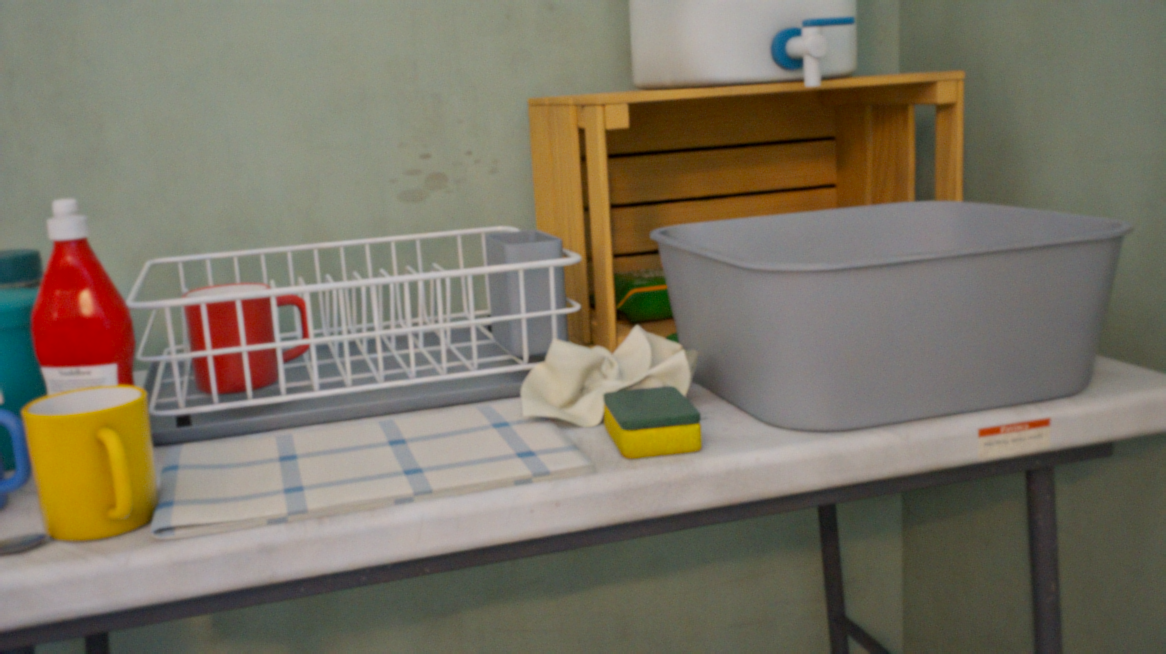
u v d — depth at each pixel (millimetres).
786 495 974
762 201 1509
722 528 1623
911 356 941
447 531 846
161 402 1096
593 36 1448
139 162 1324
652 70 1296
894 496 1695
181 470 923
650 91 1245
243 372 1082
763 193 1507
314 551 820
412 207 1421
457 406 1101
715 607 1642
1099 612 1319
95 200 1318
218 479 907
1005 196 1391
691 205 1481
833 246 1231
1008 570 1472
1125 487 1255
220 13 1321
